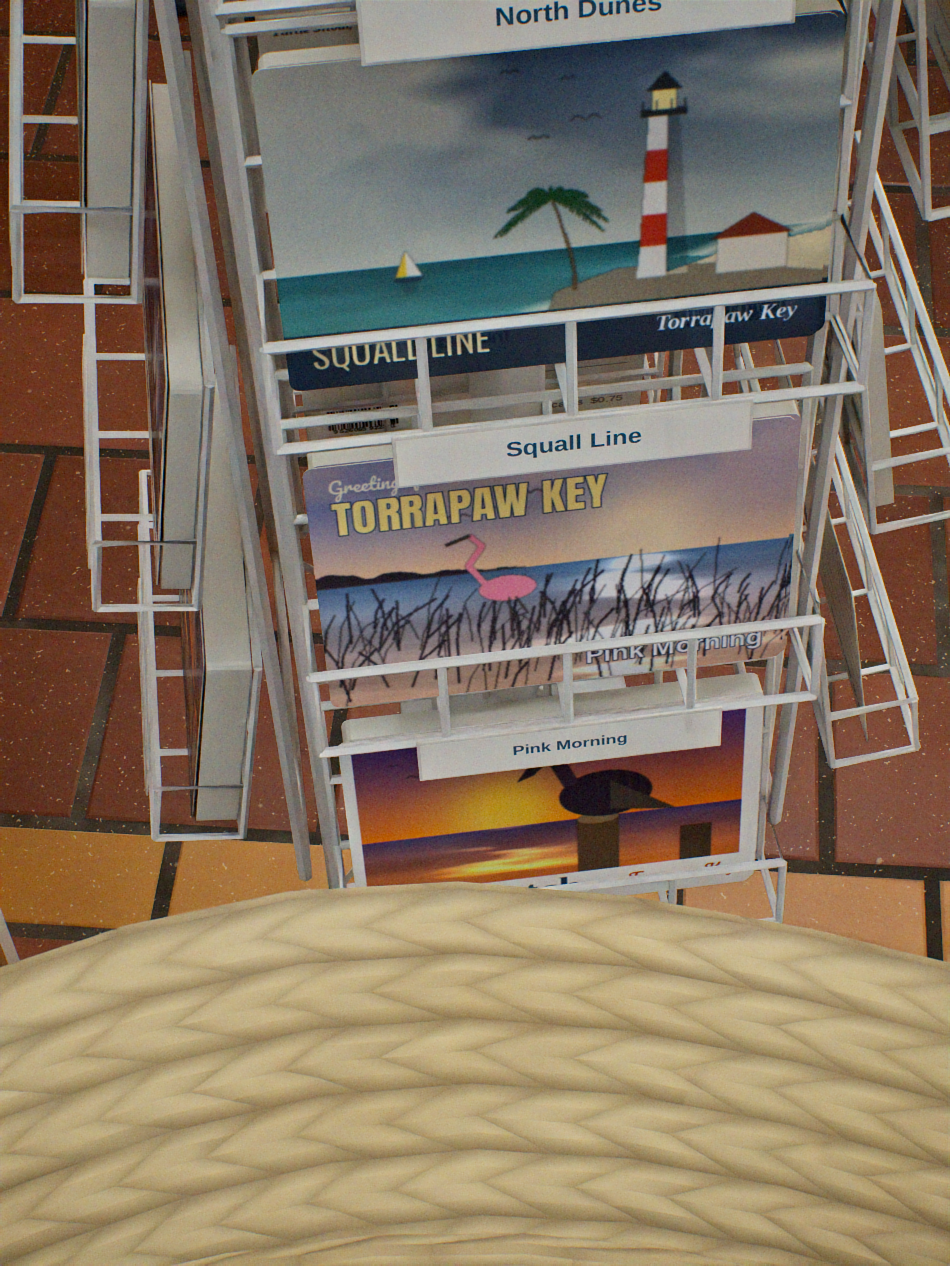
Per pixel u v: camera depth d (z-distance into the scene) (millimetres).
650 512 704
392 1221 248
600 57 575
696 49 576
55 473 2089
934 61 2422
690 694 732
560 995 253
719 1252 243
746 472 698
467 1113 251
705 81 583
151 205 783
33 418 2132
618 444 627
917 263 2232
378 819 821
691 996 251
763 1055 249
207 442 712
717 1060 249
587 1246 139
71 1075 253
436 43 512
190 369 706
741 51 578
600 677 802
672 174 600
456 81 574
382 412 683
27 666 1952
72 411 2136
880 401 749
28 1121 251
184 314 720
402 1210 248
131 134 621
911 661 1932
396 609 718
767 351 2161
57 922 1795
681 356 963
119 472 2087
